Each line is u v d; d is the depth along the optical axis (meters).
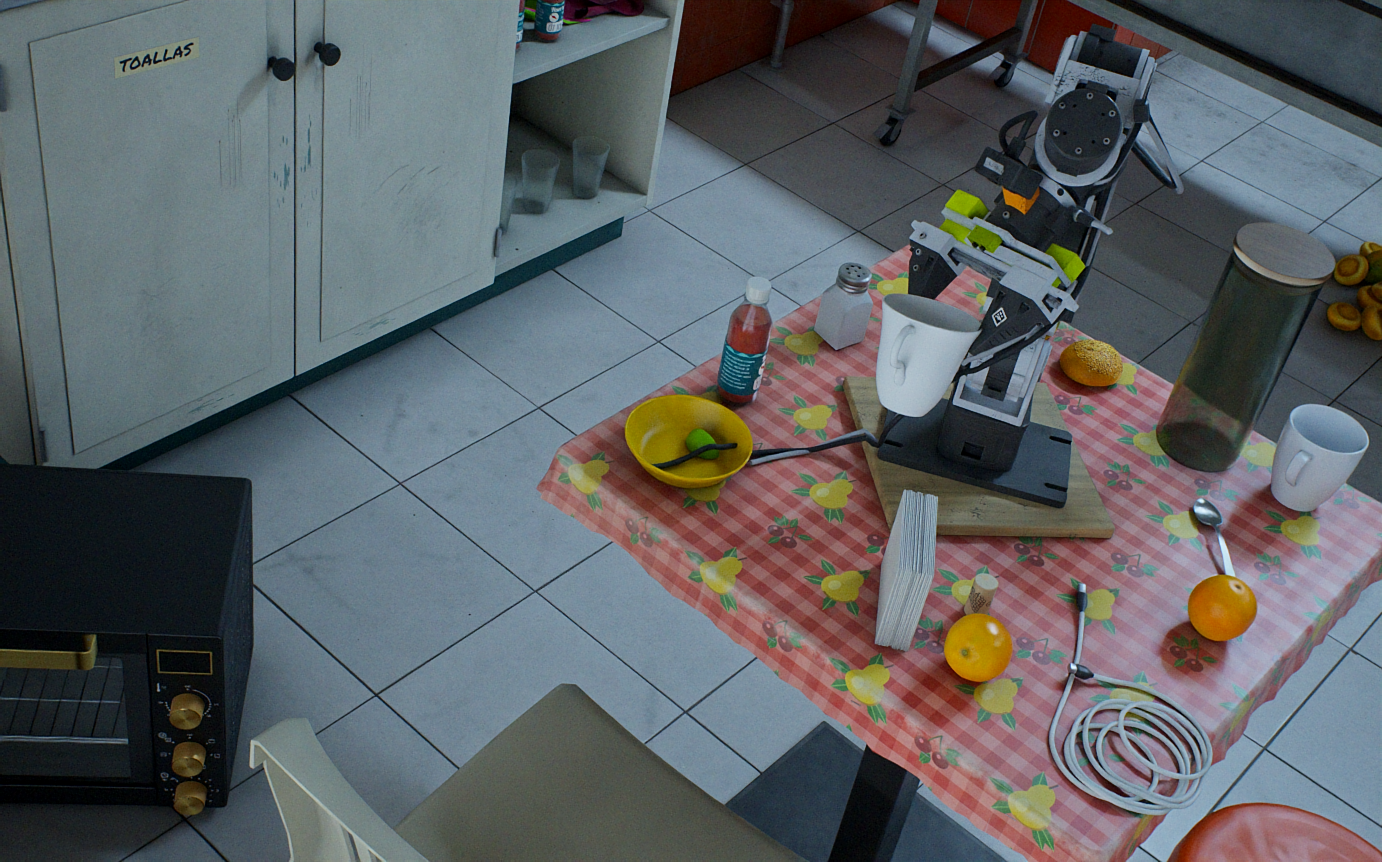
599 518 1.790
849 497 1.825
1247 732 2.701
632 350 3.221
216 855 2.241
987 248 1.493
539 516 2.829
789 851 1.840
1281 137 4.314
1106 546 1.829
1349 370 3.544
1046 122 1.428
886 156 3.944
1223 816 1.962
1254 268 1.793
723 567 1.712
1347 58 3.224
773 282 3.472
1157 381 2.082
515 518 2.816
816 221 3.679
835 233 3.653
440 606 2.639
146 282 2.478
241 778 2.338
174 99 2.342
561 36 3.055
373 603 2.622
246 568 2.335
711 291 3.413
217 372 2.691
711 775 2.465
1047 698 1.642
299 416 2.930
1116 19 3.473
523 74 2.938
